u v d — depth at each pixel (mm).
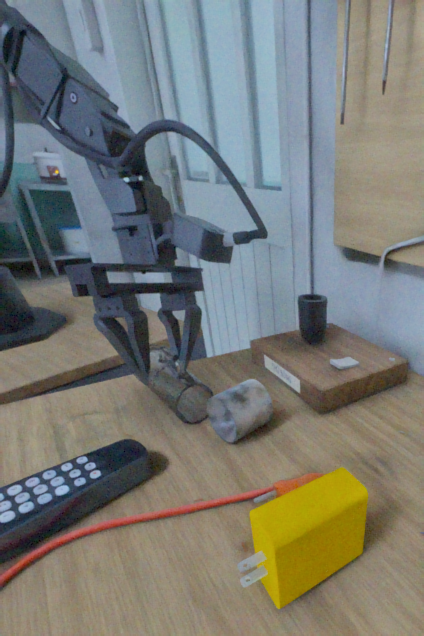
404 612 228
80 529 259
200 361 510
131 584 233
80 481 271
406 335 521
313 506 211
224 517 282
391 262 501
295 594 223
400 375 476
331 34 461
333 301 629
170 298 427
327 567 234
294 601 230
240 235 336
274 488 297
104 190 336
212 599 228
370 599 234
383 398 452
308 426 392
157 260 362
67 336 573
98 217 1676
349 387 421
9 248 4088
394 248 460
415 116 389
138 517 271
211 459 338
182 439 361
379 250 488
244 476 322
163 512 276
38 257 4274
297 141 573
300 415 409
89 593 227
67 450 338
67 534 255
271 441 366
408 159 412
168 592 230
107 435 360
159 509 286
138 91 1157
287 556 200
